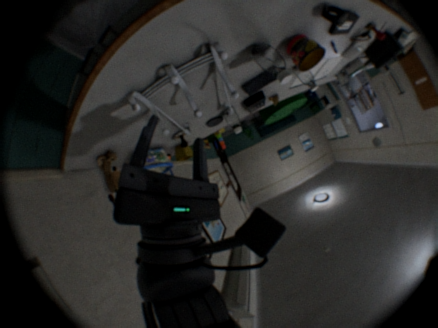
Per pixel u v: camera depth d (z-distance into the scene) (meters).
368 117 3.200
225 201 1.744
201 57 0.169
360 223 0.848
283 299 0.574
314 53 0.194
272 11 0.101
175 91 0.236
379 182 1.057
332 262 0.689
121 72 0.113
